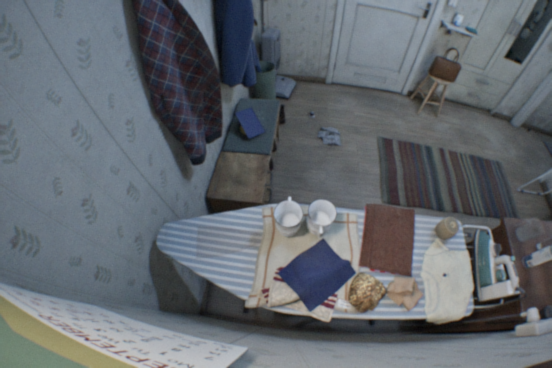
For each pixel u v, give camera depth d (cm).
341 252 72.5
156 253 84.1
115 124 55.9
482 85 208.8
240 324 117.1
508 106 217.5
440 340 65.3
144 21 50.5
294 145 205.5
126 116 59.9
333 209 69.3
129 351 15.0
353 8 175.5
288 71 246.1
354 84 248.1
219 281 68.4
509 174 190.2
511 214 166.7
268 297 64.7
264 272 69.8
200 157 97.4
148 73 61.8
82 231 47.6
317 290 64.6
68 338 12.1
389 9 169.2
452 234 67.8
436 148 203.8
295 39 211.7
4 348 6.1
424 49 192.4
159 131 78.8
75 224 45.3
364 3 169.4
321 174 190.2
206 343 29.0
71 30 34.5
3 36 21.1
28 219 32.6
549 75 159.9
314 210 73.9
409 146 204.5
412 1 157.1
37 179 34.3
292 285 64.6
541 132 226.3
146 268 77.3
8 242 28.0
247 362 25.7
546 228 72.3
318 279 64.0
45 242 36.7
